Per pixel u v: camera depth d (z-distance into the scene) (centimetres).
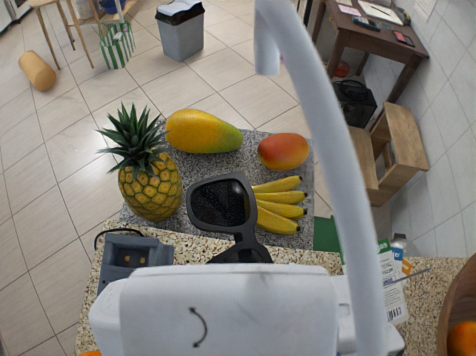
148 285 7.2
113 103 188.6
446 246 90.7
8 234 137.0
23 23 281.7
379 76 178.7
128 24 194.9
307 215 57.2
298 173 62.2
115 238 35.7
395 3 141.7
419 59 114.8
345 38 118.7
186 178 61.1
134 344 6.7
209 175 61.6
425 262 38.7
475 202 76.3
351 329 12.9
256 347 6.5
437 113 107.2
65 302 121.0
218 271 7.6
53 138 173.5
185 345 6.6
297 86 5.0
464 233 80.3
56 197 151.2
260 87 196.8
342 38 119.2
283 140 56.8
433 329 32.6
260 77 202.5
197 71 204.9
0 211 144.3
